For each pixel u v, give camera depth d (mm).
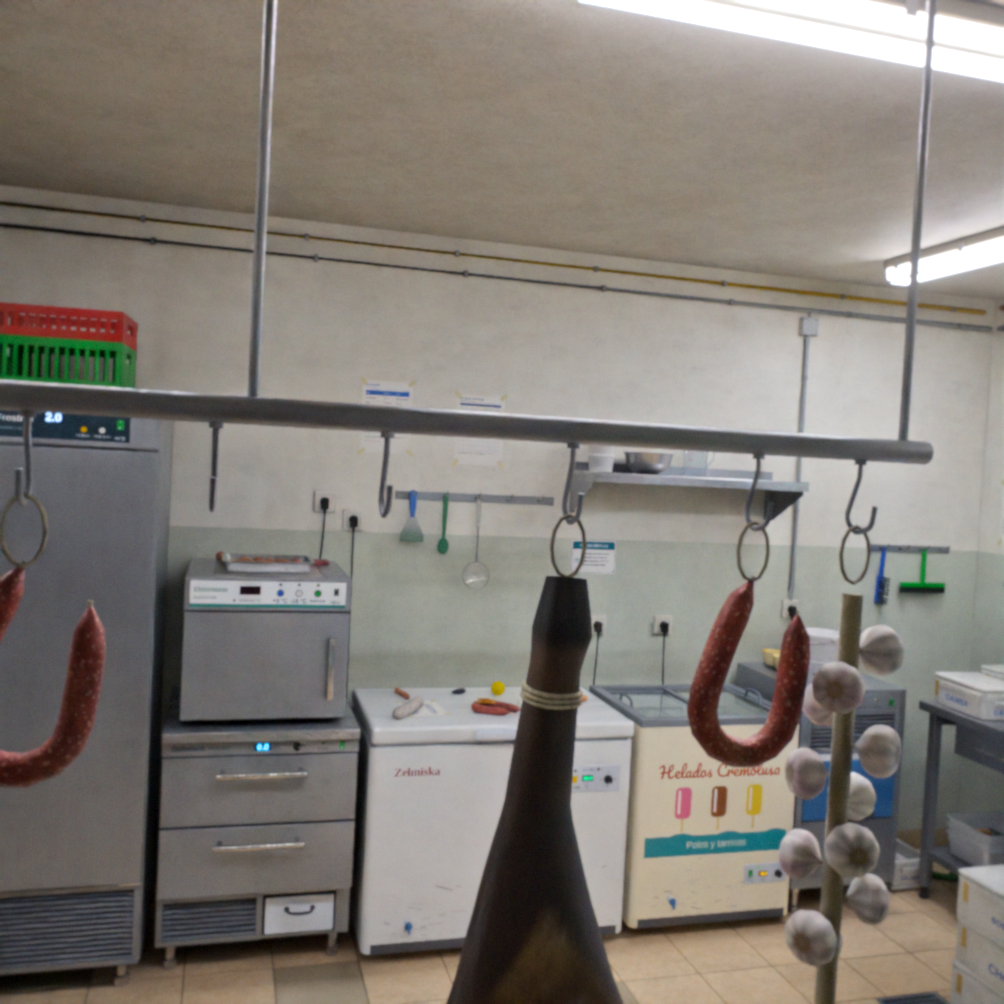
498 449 4152
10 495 2993
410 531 4015
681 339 4356
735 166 2930
